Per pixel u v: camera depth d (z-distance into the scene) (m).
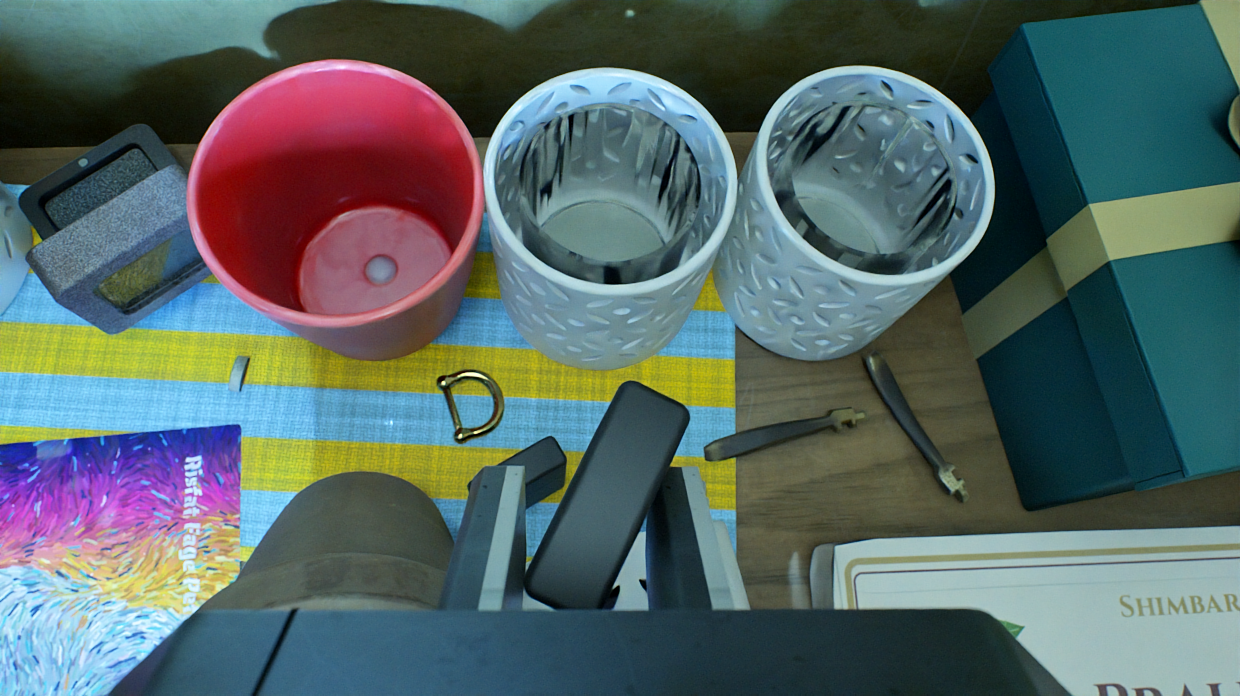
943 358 0.450
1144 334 0.327
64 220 0.408
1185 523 0.435
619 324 0.368
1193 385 0.322
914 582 0.381
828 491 0.425
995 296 0.423
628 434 0.152
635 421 0.153
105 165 0.420
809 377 0.441
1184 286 0.334
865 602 0.377
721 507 0.417
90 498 0.393
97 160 0.415
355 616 0.105
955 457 0.435
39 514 0.390
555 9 0.411
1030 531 0.428
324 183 0.416
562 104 0.382
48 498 0.392
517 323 0.420
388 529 0.321
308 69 0.360
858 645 0.104
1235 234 0.342
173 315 0.422
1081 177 0.345
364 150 0.405
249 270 0.368
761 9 0.421
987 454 0.437
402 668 0.098
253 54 0.424
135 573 0.386
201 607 0.285
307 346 0.423
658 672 0.099
